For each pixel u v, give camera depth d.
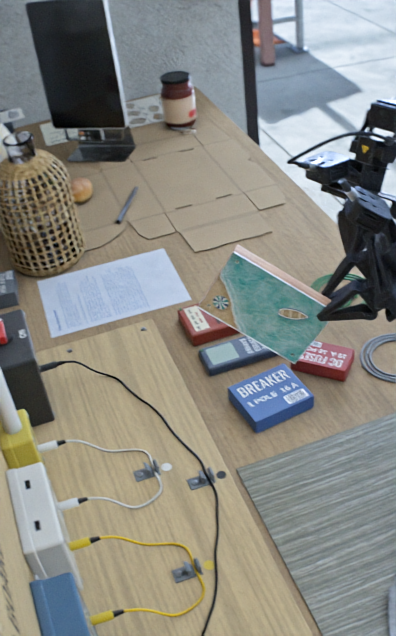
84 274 1.310
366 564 0.807
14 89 1.822
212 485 0.903
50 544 0.739
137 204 1.478
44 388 0.980
